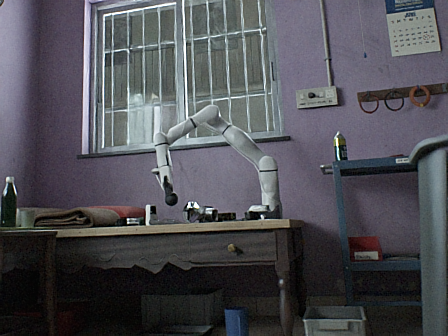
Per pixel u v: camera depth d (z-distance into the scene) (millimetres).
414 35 2889
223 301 2861
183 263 2147
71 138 3382
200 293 2760
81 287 3126
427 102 2751
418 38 2879
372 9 3004
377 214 2743
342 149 2546
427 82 2824
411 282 2624
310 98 2943
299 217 2855
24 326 2159
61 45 3573
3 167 3086
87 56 3552
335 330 1929
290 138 2969
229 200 2988
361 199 2784
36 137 3460
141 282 3027
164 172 2467
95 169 3280
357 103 2906
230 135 2597
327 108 2948
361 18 3011
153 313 2530
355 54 2972
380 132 2835
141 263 2199
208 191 3036
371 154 2822
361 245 2567
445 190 996
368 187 2787
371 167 2361
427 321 978
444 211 991
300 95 2957
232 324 2134
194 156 3111
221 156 3062
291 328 1977
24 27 3458
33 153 3409
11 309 3012
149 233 2195
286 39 3113
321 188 2856
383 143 2817
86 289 3114
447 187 998
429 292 985
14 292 3067
